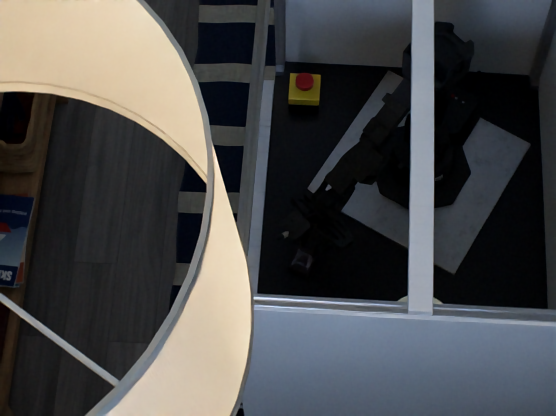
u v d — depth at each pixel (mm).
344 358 1791
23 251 2959
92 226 3201
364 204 2399
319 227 2205
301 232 2143
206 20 3512
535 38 2425
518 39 2433
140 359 488
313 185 2422
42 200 3242
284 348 1769
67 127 3351
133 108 741
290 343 1747
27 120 3100
